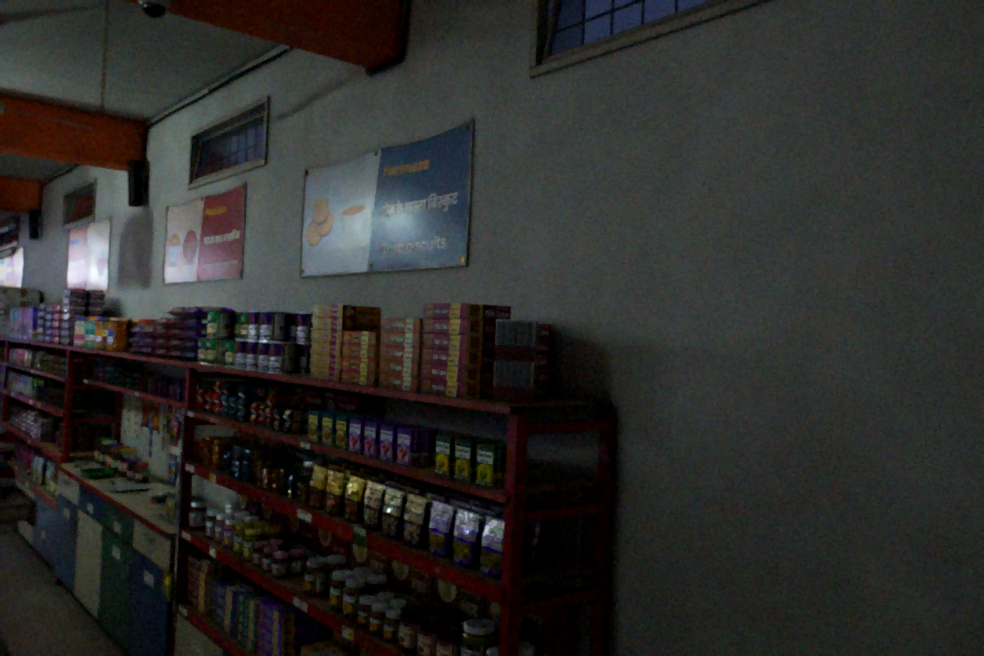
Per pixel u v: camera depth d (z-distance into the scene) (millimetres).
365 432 2747
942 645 1677
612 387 2395
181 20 3965
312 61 3958
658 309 2276
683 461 2191
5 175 8413
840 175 1886
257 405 3482
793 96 1985
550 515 2223
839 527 1854
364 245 3505
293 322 3473
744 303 2067
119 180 6432
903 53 1786
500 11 2865
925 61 1750
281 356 3310
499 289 2808
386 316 3355
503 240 2802
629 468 2333
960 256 1681
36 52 4528
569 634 2449
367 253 3483
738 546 2052
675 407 2218
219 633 3572
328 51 3325
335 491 2903
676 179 2246
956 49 1703
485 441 2340
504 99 2829
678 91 2253
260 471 3397
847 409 1851
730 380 2089
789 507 1950
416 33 3268
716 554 2100
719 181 2139
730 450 2081
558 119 2617
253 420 3476
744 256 2072
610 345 2408
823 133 1922
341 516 2905
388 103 3409
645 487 2286
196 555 3961
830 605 1863
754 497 2023
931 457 1708
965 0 1693
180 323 4267
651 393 2283
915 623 1720
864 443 1818
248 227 4467
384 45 3299
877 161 1821
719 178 2139
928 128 1740
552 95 2643
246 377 4190
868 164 1836
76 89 5211
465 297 2953
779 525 1968
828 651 1862
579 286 2515
